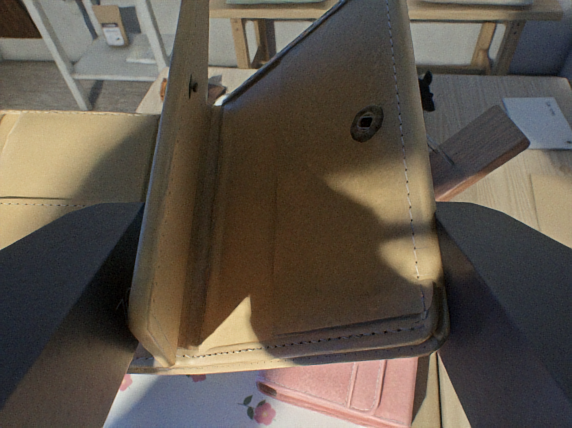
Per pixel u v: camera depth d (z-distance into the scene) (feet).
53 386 0.185
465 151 1.189
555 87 1.593
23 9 6.043
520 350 0.186
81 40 6.465
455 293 0.256
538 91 1.584
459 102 1.575
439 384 0.960
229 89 1.733
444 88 1.636
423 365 0.972
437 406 0.915
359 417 0.886
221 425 0.917
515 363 0.190
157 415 0.939
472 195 1.283
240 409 0.935
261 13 4.438
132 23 6.110
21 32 6.317
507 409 0.197
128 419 0.938
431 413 0.906
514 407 0.191
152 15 4.660
